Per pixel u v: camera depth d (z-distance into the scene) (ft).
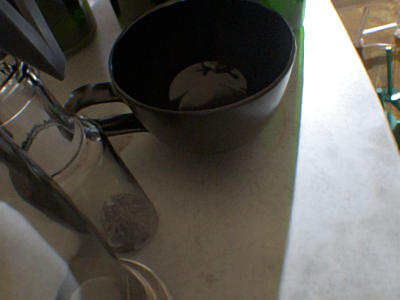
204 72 0.758
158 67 0.711
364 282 0.493
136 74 0.652
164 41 0.690
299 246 0.549
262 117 0.526
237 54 0.717
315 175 0.619
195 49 0.732
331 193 0.593
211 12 0.661
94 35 1.001
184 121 0.473
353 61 0.773
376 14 4.921
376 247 0.521
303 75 0.767
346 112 0.689
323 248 0.540
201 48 0.732
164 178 0.666
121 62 0.594
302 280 0.516
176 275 0.554
